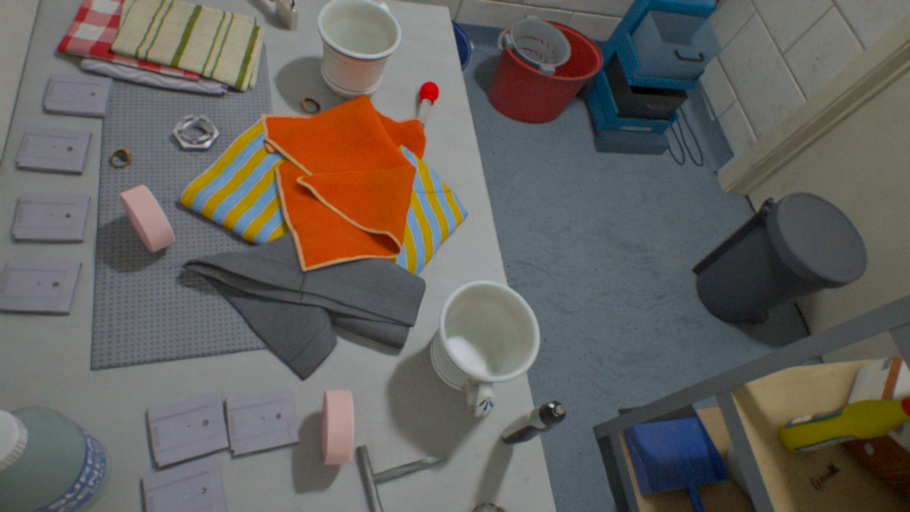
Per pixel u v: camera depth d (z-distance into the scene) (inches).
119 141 27.26
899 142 69.20
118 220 25.45
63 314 23.13
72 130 26.62
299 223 26.61
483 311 25.72
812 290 66.21
